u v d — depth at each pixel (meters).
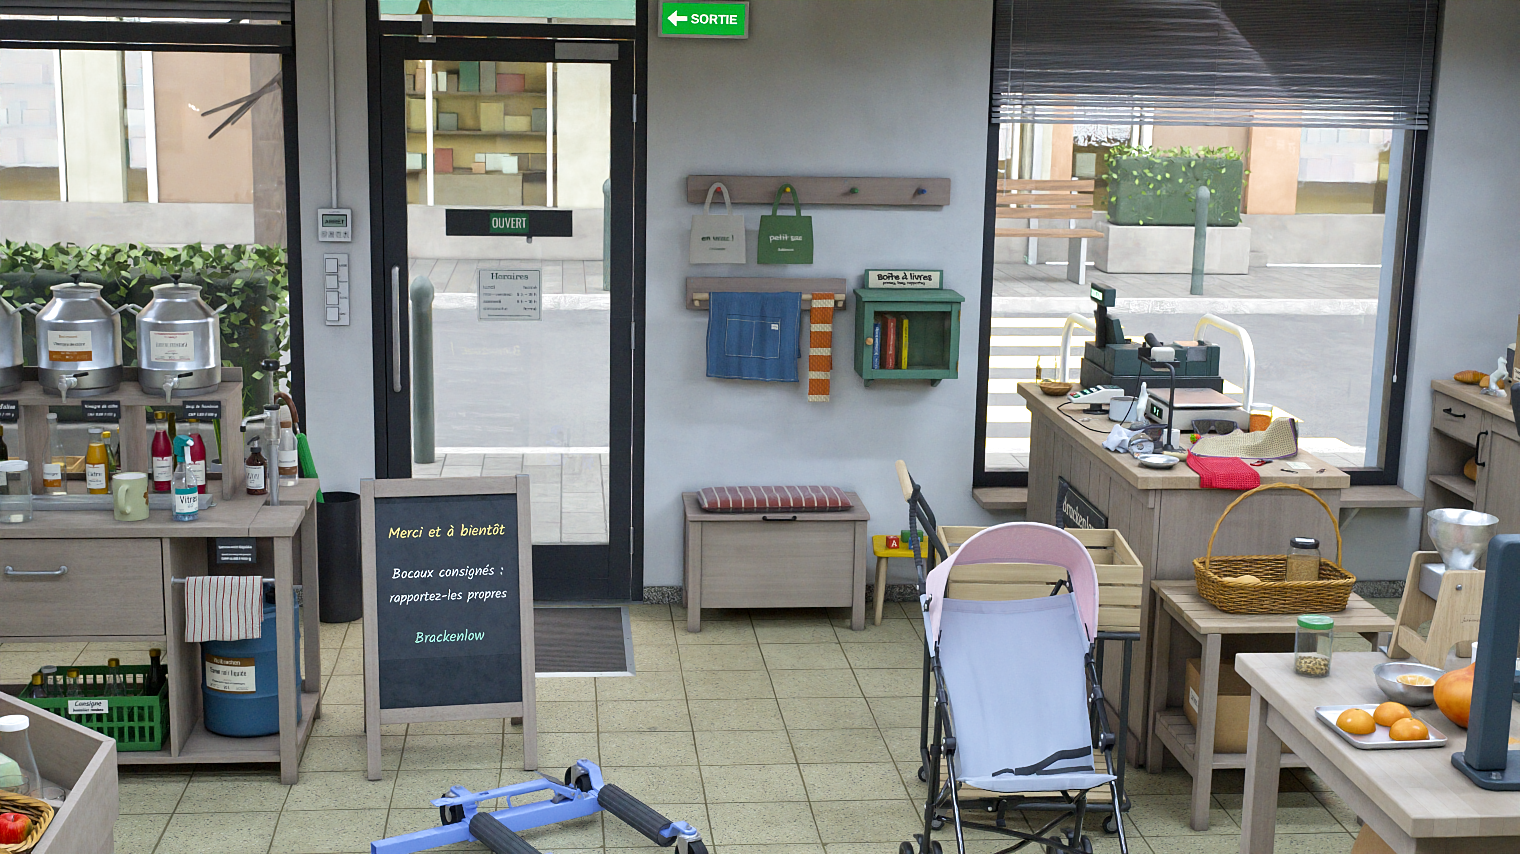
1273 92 7.492
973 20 7.290
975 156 7.394
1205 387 6.917
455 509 5.846
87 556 5.538
